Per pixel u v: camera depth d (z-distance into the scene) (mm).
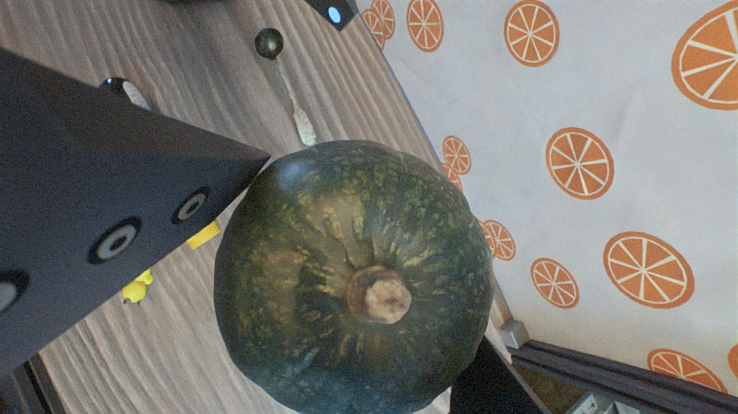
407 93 465
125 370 328
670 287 233
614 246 269
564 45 236
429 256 68
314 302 62
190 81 398
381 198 67
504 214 392
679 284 225
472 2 294
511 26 270
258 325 61
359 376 62
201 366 352
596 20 205
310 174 68
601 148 246
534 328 424
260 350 61
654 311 253
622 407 1278
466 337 68
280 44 429
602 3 196
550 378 1288
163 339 345
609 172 248
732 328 203
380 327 64
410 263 67
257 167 71
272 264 62
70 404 306
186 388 343
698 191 192
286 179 69
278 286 61
